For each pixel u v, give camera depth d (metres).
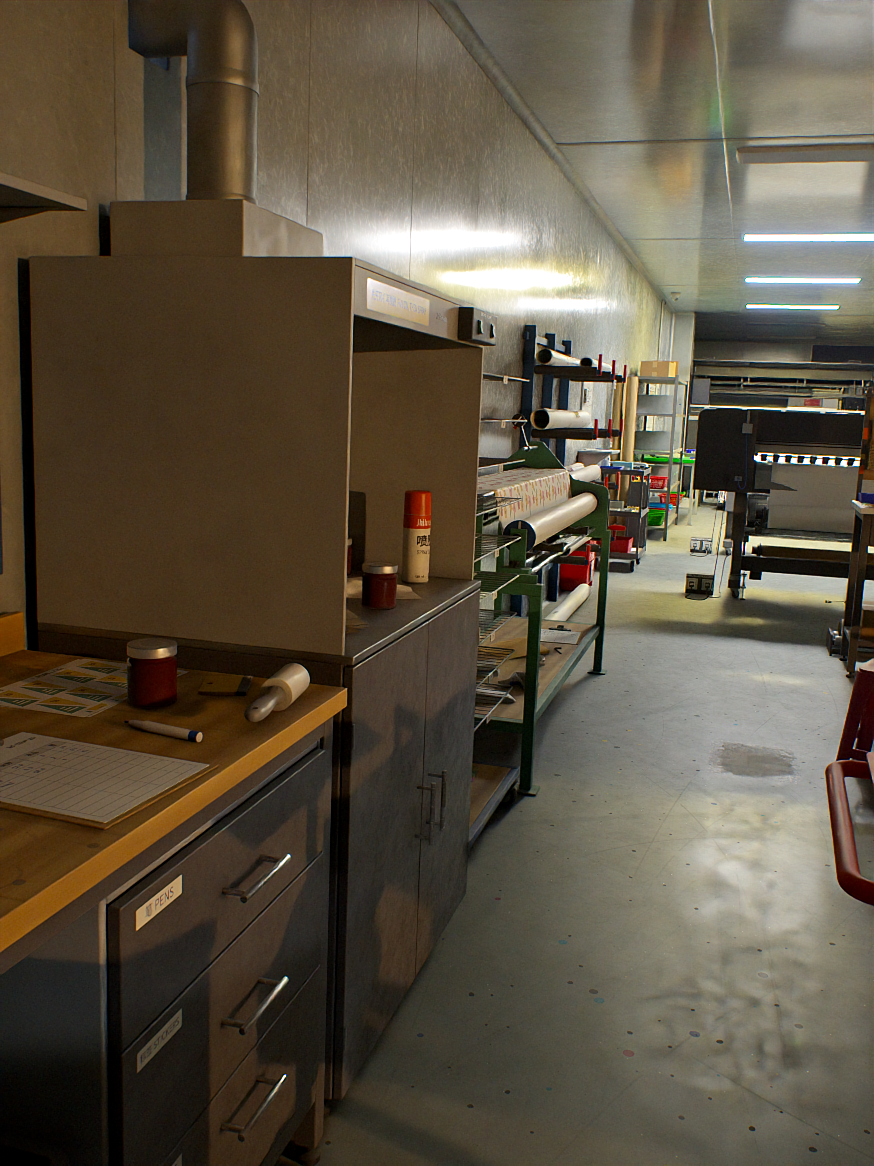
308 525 1.796
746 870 3.158
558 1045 2.250
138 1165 1.244
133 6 2.147
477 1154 1.912
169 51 2.200
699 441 7.796
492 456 5.520
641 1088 2.118
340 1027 1.925
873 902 1.007
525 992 2.450
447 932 2.714
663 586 8.322
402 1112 2.018
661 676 5.458
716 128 5.711
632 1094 2.098
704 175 6.836
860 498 5.722
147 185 2.261
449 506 2.644
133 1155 1.231
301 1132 1.860
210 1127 1.423
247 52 2.145
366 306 1.784
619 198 7.678
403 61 3.724
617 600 7.619
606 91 5.131
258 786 1.515
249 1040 1.522
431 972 2.520
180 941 1.298
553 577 7.452
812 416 7.555
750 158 6.264
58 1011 1.186
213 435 1.821
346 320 1.724
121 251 2.094
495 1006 2.387
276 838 1.555
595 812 3.568
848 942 2.746
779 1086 2.142
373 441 2.675
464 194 4.606
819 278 11.450
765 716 4.801
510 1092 2.089
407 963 2.299
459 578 2.665
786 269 10.963
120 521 1.897
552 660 4.637
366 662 1.875
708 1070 2.185
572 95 5.218
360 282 1.748
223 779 1.351
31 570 1.997
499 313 5.405
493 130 4.987
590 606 7.342
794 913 2.896
